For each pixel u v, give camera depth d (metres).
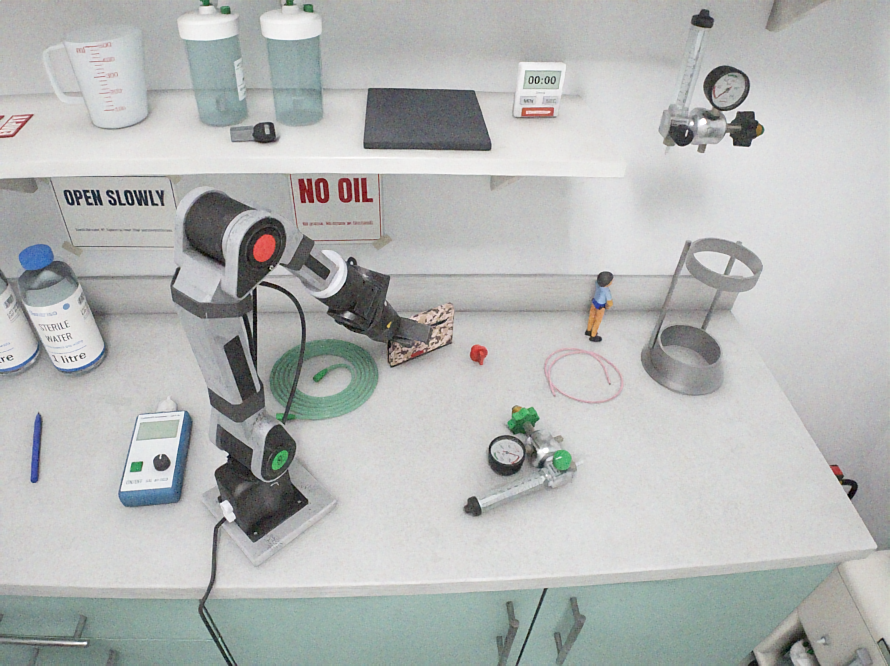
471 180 0.995
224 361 0.590
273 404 0.956
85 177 0.935
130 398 0.947
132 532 0.770
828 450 1.592
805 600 1.256
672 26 0.848
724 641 1.034
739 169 1.010
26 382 0.959
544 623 0.904
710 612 0.936
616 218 1.061
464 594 0.817
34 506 0.786
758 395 1.021
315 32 0.698
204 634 0.860
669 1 0.825
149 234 1.014
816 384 1.402
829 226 1.100
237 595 0.739
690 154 0.987
